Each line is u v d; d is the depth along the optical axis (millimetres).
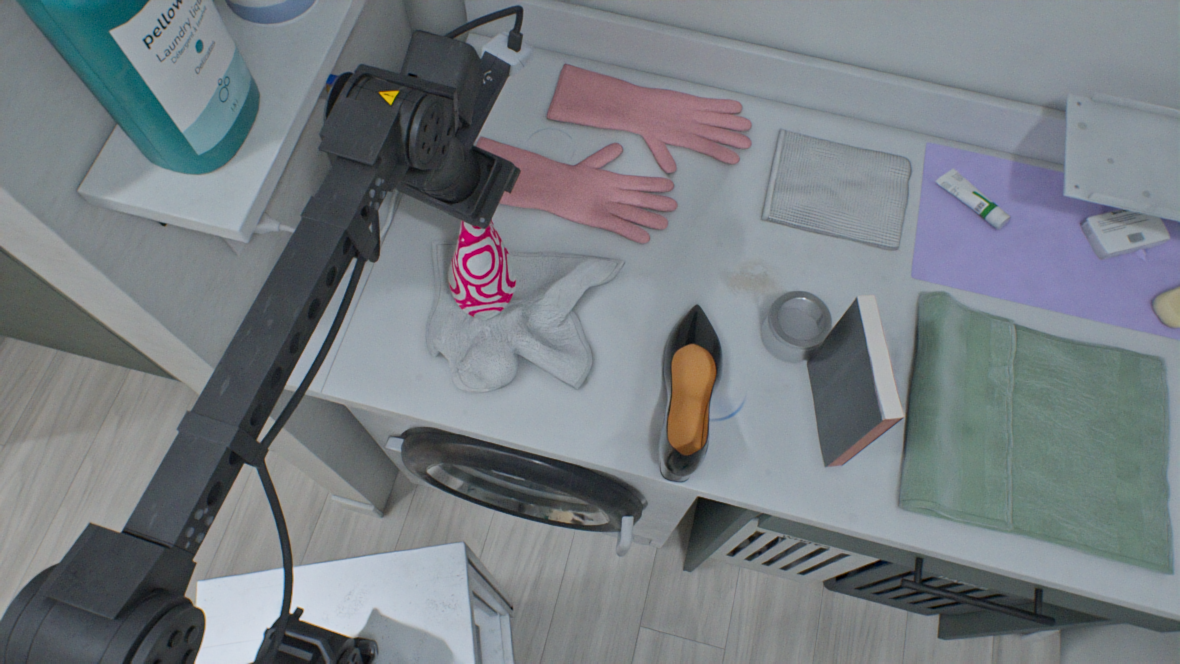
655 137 1210
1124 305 1135
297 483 1902
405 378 1063
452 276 998
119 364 1895
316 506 1883
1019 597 1423
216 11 647
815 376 1053
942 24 1072
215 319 968
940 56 1120
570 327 1089
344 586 992
